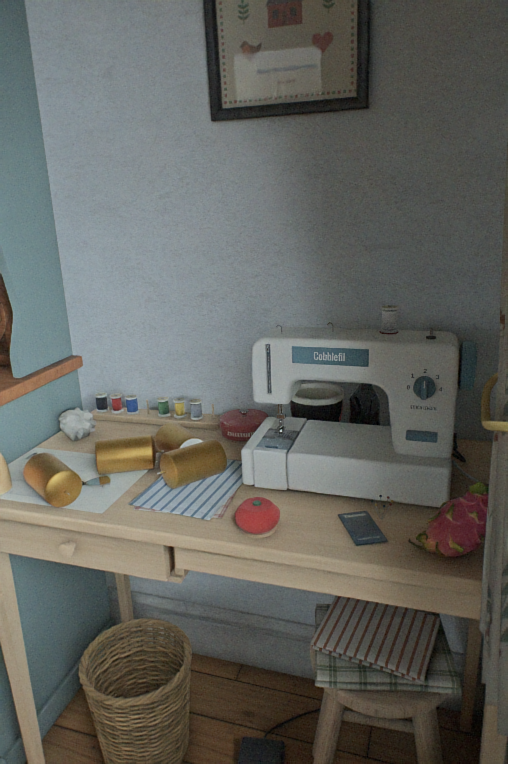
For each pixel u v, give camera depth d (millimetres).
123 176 1314
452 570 807
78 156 1333
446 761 1323
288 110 1144
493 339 1175
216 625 1609
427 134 1100
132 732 1233
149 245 1346
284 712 1465
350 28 1077
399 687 965
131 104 1258
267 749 1304
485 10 1014
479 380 1208
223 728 1428
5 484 1070
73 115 1307
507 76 1033
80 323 1469
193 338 1384
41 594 1397
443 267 1163
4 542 1087
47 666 1437
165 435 1157
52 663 1456
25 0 1261
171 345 1408
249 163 1219
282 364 1000
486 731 879
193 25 1170
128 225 1347
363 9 1047
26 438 1312
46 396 1371
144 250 1354
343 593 889
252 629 1579
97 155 1318
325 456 994
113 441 1115
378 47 1081
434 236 1151
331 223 1204
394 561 832
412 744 1367
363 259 1206
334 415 1185
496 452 639
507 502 532
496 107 1053
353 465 978
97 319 1450
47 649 1433
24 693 1210
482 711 1427
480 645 1396
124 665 1429
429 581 804
